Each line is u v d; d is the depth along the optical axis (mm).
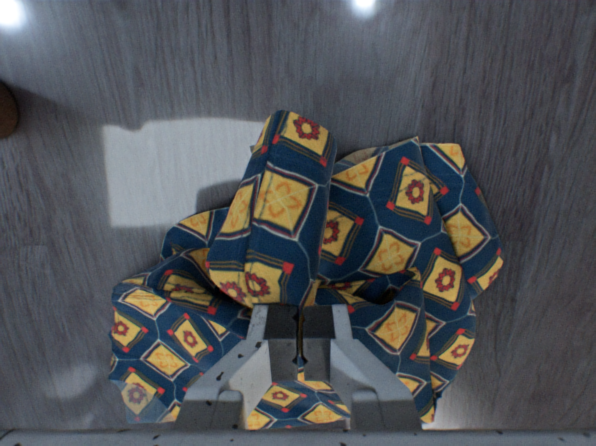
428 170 158
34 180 166
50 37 147
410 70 152
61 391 206
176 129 159
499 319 192
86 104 156
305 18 145
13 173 165
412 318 141
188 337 178
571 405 211
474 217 156
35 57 149
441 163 155
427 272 153
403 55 150
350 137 161
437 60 151
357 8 144
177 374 197
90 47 148
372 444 55
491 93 155
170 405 201
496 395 209
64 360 199
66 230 174
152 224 174
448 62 151
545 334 195
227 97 155
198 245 168
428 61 151
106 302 187
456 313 159
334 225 139
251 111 157
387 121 158
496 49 149
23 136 160
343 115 158
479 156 164
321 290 145
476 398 209
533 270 183
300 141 118
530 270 183
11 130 156
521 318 192
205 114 157
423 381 160
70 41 148
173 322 180
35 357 198
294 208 109
